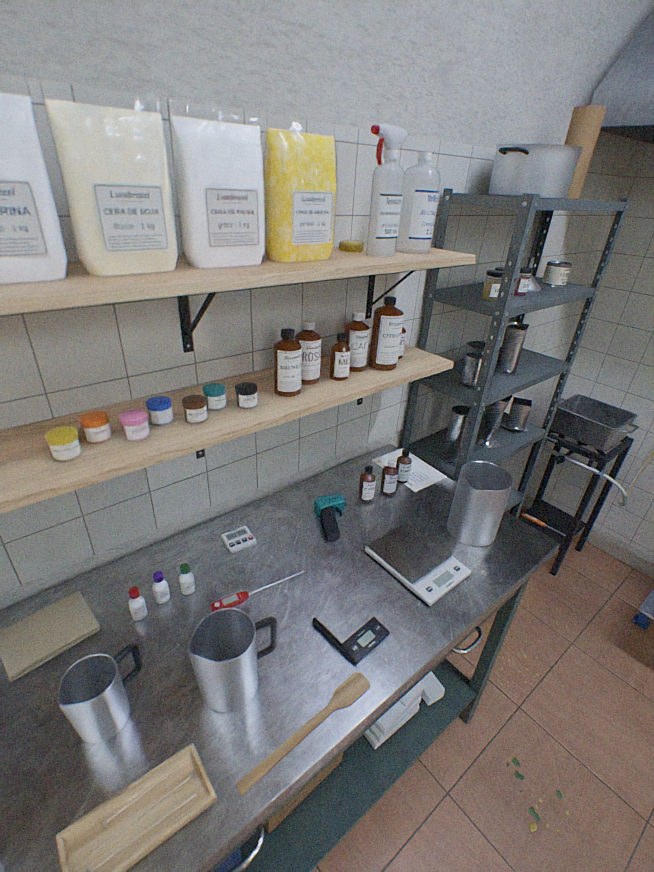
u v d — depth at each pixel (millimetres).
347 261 911
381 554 1096
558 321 2116
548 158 1133
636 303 2016
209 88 790
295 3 820
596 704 1724
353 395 1023
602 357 2190
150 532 1124
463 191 1313
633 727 1656
